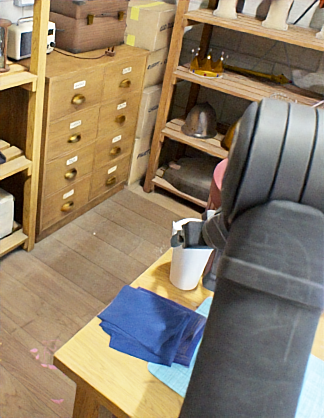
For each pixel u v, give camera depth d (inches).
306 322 11.31
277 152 11.91
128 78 93.26
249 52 102.08
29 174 78.89
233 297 11.87
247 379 11.14
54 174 84.82
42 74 72.01
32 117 74.85
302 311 11.30
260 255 11.75
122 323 34.24
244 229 12.26
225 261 12.47
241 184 12.30
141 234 96.21
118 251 90.45
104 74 85.84
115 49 94.14
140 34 99.48
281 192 11.90
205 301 37.70
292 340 11.18
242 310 11.61
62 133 82.10
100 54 89.41
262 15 97.93
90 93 84.48
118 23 93.93
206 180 103.29
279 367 11.07
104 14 88.65
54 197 87.65
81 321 73.66
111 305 36.20
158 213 103.91
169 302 36.52
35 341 69.20
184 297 38.00
